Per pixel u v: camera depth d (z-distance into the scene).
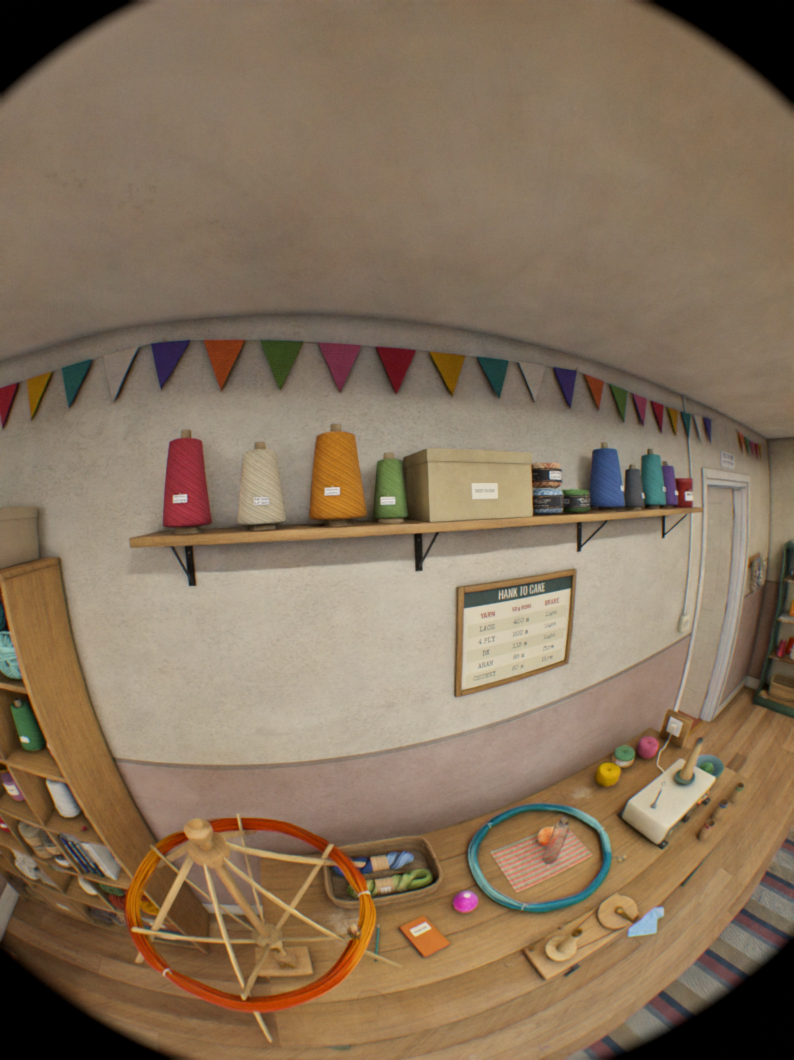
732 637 1.852
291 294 0.785
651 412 1.336
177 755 0.841
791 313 0.427
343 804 1.003
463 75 0.187
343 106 0.247
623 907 0.422
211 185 0.358
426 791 1.091
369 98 0.235
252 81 0.172
